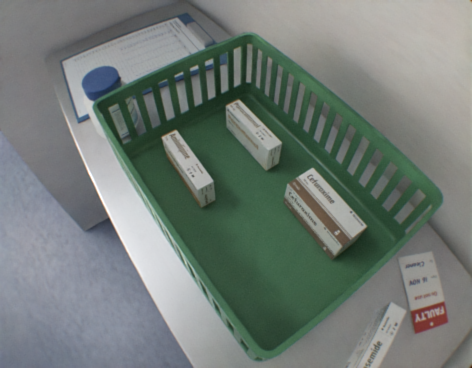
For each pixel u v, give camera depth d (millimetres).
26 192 1413
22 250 1260
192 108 525
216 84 518
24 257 1243
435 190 328
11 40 604
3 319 1088
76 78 617
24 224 1325
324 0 431
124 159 352
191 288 407
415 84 375
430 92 360
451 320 368
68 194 1104
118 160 474
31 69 700
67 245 1278
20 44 630
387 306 344
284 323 380
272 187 480
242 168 498
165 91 593
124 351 1066
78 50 678
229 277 411
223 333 377
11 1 521
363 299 395
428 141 401
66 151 964
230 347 368
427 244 431
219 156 510
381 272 413
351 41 433
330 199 408
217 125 543
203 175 428
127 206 469
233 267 418
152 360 1053
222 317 340
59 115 856
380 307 369
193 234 443
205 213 459
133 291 1185
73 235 1303
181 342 371
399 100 413
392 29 360
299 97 582
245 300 396
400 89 402
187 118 535
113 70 470
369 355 313
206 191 433
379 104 450
